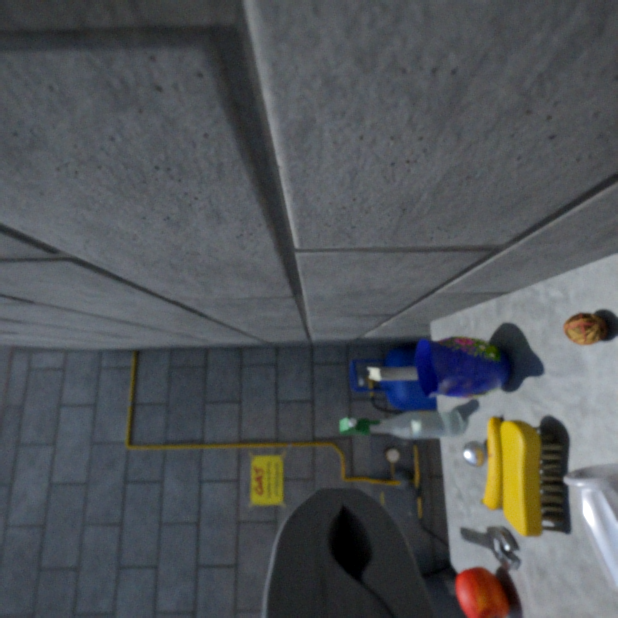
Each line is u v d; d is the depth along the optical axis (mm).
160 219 218
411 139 145
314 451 1683
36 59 104
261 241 260
